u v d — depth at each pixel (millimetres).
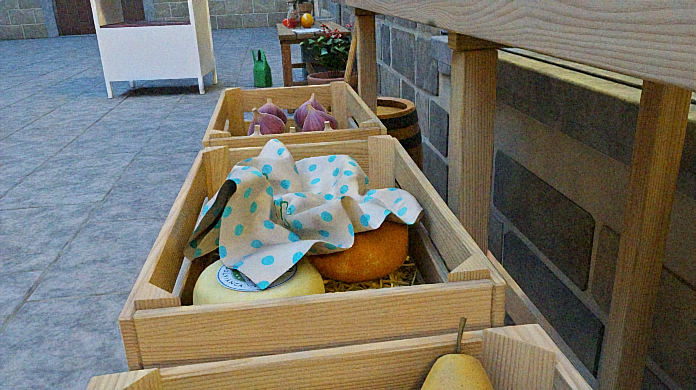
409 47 2149
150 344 356
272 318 359
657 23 228
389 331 372
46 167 2506
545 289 1146
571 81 871
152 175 2335
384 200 568
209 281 440
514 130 1256
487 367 317
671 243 769
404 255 535
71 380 1118
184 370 297
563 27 303
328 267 518
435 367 301
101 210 1984
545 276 1144
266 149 596
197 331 356
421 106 2039
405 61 2236
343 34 3168
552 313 1122
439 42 1542
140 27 3899
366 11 1154
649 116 590
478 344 314
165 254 447
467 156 566
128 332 351
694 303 723
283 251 445
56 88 4604
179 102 3831
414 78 2128
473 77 539
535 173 1169
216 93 4083
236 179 455
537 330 318
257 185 484
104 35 3916
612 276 902
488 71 539
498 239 1395
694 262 728
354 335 370
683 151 637
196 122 3229
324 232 489
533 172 1178
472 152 565
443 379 290
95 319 1323
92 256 1639
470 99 546
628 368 687
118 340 1239
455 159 579
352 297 361
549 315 1136
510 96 1237
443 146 1793
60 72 5539
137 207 1996
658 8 227
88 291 1448
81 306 1380
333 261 514
